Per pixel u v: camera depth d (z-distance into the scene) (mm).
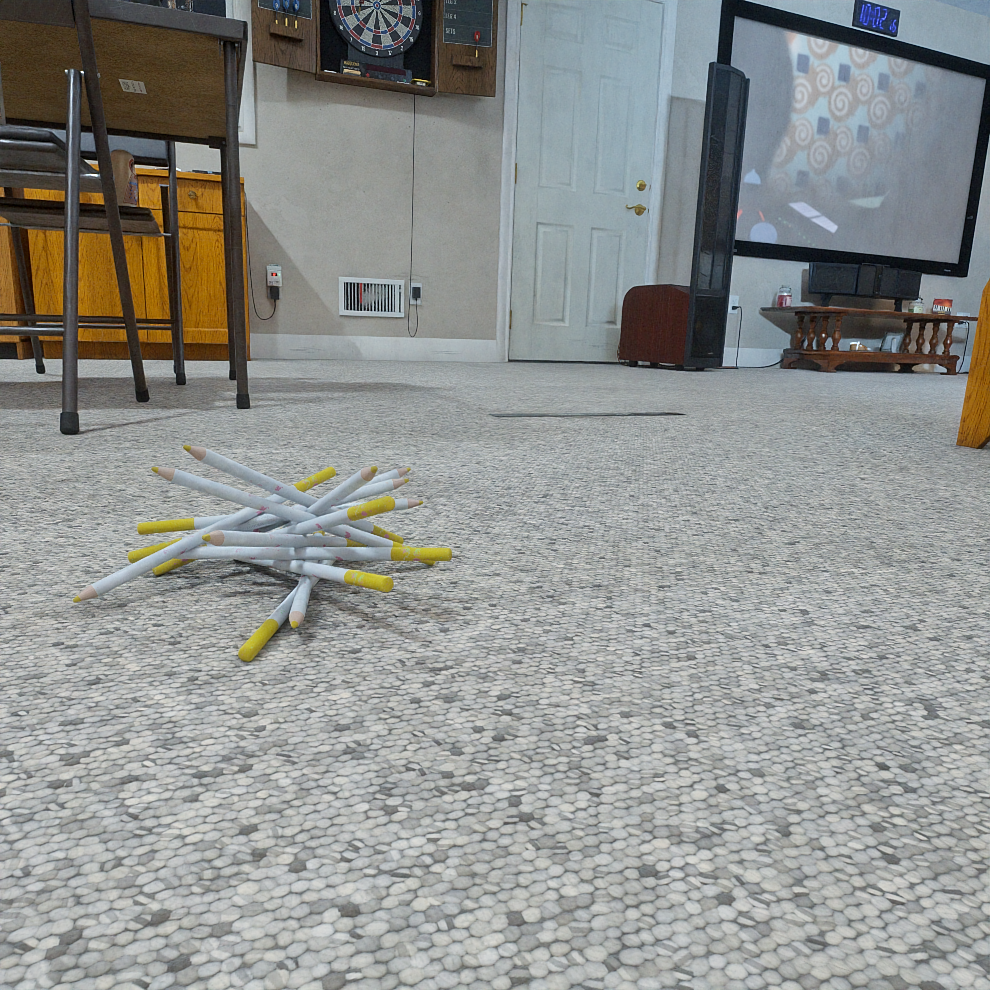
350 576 391
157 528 477
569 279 4091
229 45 1258
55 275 2875
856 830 244
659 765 279
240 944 190
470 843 232
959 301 5192
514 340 4050
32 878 209
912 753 291
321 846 229
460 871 220
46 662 344
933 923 204
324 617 411
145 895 205
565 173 3936
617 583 484
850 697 337
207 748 279
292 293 3576
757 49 4153
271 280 3489
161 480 751
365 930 197
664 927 201
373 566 502
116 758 270
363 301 3703
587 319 4194
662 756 285
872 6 4341
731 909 208
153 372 2356
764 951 193
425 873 219
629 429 1293
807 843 237
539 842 234
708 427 1364
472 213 3801
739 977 185
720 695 336
